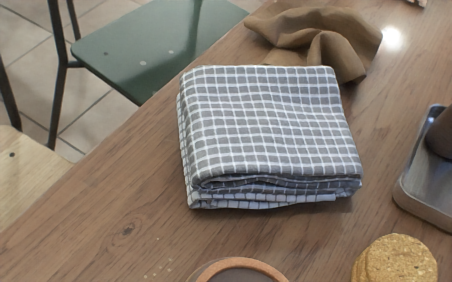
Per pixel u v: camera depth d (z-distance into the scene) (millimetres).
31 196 870
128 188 553
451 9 887
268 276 407
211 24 1239
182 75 584
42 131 1549
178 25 1219
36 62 1734
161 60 1133
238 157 507
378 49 773
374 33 693
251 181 517
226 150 512
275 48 727
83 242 504
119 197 544
